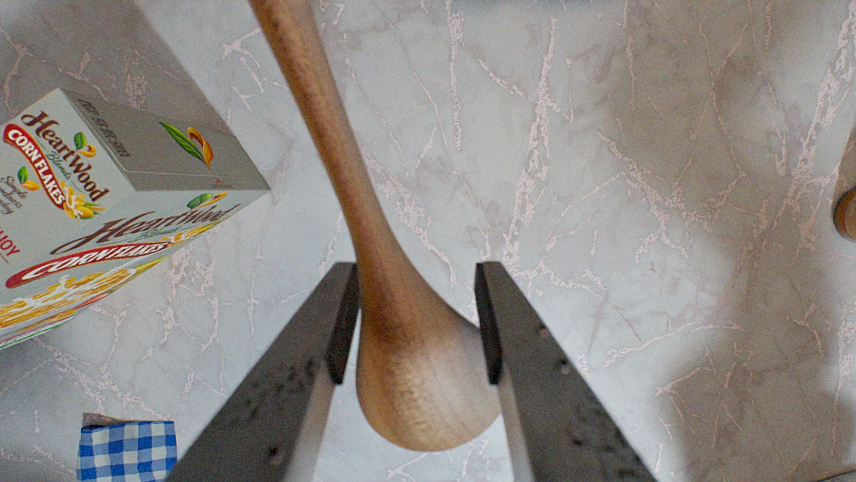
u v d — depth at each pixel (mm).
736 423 430
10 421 411
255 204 381
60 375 404
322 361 68
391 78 365
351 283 89
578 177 384
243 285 394
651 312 408
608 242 395
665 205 390
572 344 411
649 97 373
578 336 410
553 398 61
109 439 402
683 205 391
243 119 368
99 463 402
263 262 390
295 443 55
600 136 378
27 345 399
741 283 405
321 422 67
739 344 416
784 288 407
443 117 372
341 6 355
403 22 358
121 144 209
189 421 416
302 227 386
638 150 381
